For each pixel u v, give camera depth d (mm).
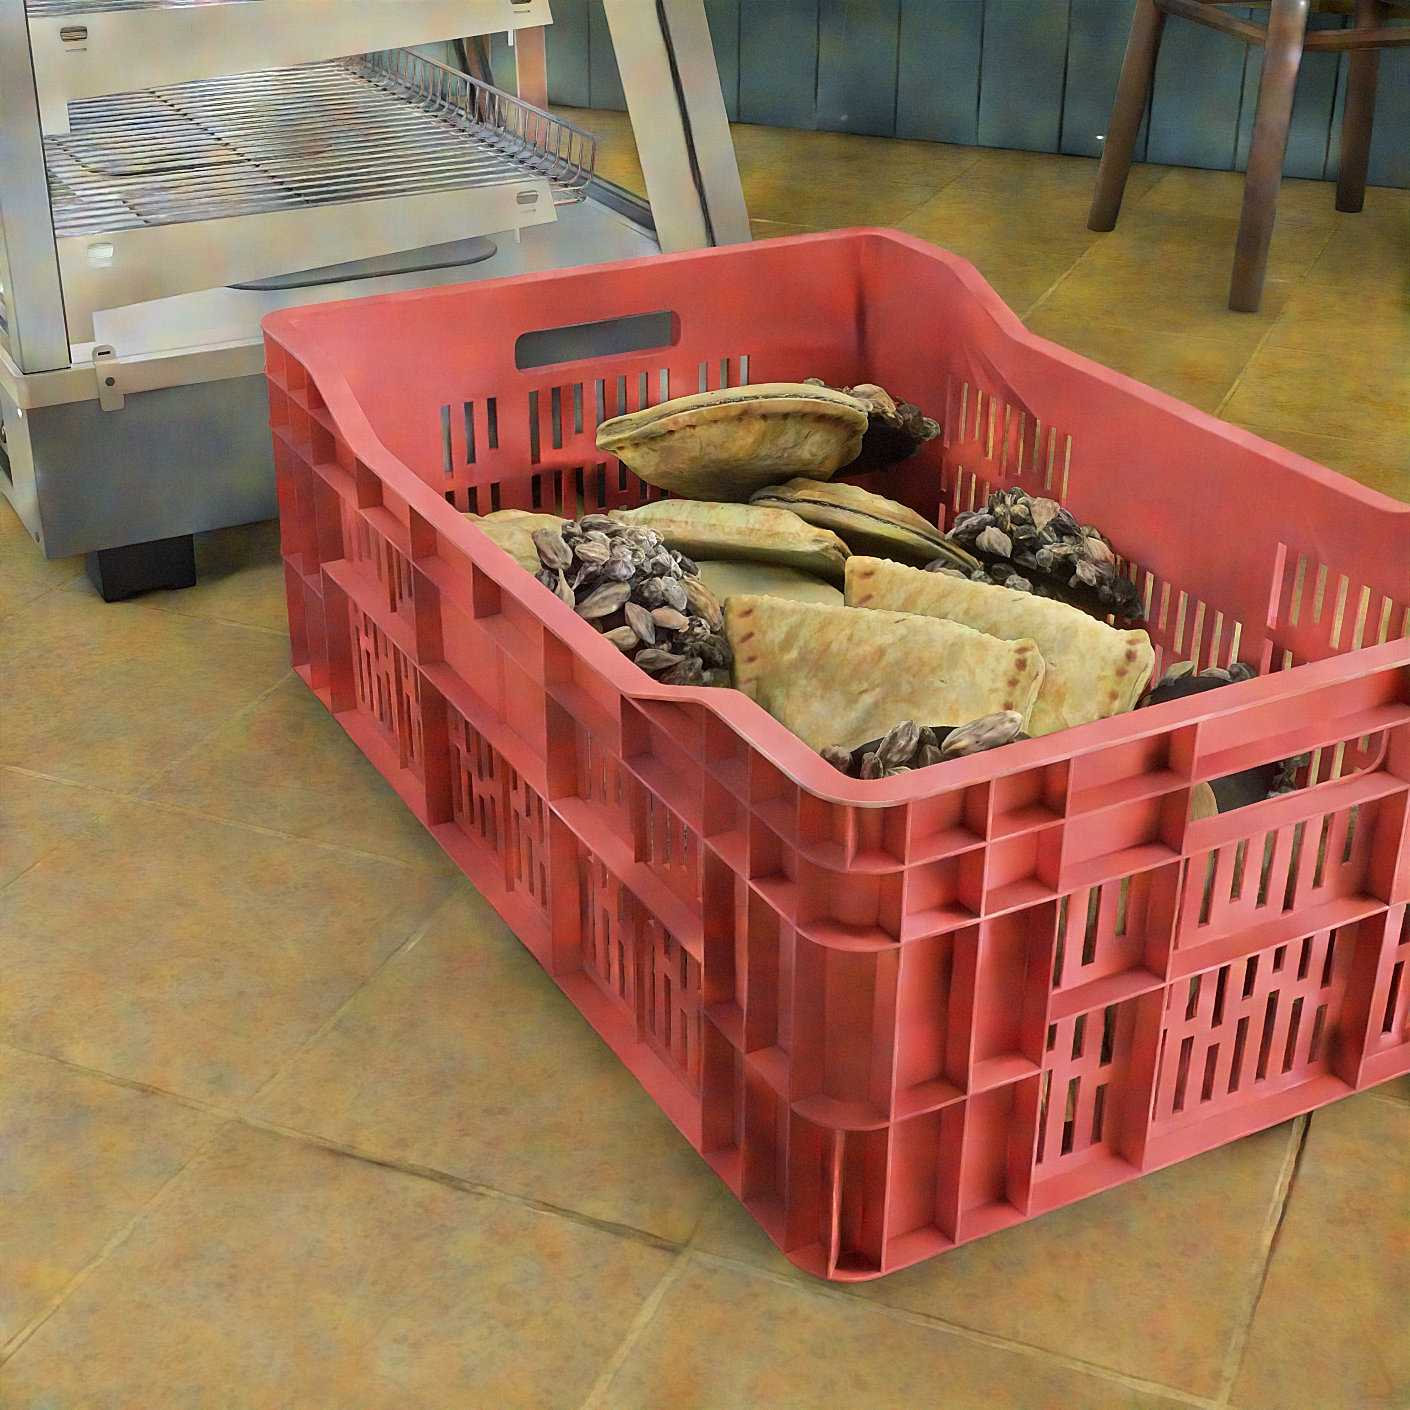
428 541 1001
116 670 1250
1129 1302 792
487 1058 922
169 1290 795
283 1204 838
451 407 1217
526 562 1037
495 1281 801
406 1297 793
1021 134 2407
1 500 1482
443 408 1381
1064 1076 811
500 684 964
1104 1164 840
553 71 2598
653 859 859
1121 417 1133
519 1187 848
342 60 2038
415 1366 762
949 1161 789
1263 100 1821
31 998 960
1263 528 1054
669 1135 877
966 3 2370
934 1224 809
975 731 731
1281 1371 761
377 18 1279
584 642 854
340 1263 809
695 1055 865
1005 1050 789
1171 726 741
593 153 1403
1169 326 1843
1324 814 800
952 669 1017
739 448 1201
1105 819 763
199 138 1531
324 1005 956
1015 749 724
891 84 2441
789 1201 784
